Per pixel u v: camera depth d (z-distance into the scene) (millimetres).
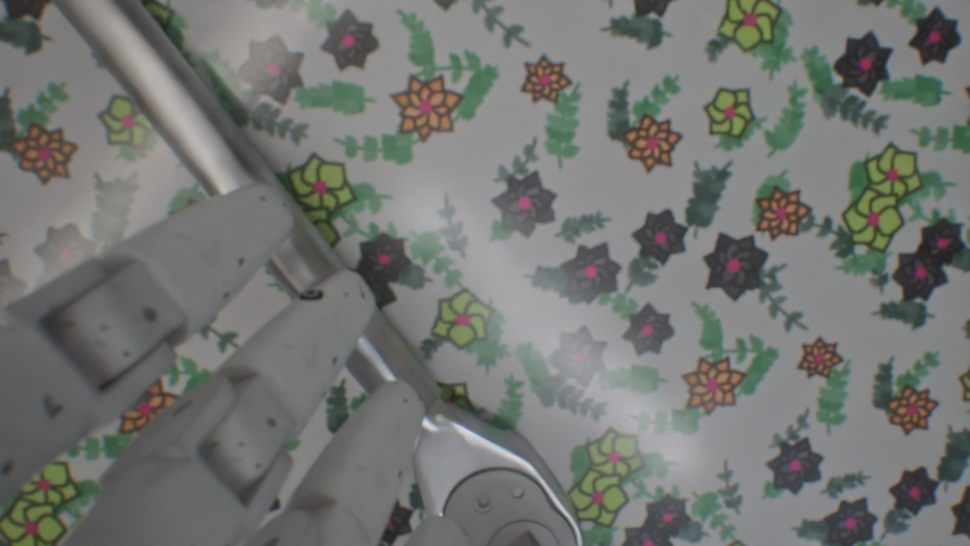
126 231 165
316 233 156
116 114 161
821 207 177
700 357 180
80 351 64
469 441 161
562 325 176
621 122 170
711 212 175
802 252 178
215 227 84
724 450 185
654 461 184
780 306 180
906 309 182
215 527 67
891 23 171
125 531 59
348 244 169
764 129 173
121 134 162
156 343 71
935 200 179
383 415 102
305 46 162
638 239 174
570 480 183
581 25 166
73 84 159
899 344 184
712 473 185
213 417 73
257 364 84
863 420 186
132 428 172
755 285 178
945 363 186
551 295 175
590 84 168
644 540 187
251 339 91
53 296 62
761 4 168
